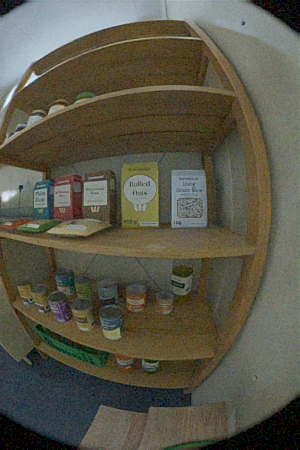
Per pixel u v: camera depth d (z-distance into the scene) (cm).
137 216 46.1
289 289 11.7
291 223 14.1
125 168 46.1
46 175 67.6
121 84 43.5
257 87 13.5
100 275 70.1
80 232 28.6
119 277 68.0
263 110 15.4
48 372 31.3
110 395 26.2
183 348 27.6
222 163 44.6
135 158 62.3
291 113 8.6
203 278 55.1
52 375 30.2
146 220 45.8
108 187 47.6
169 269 62.9
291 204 14.1
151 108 27.5
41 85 32.4
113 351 27.7
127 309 49.5
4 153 36.4
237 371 13.0
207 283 58.5
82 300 40.2
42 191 54.7
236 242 23.3
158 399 23.9
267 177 18.0
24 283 42.8
